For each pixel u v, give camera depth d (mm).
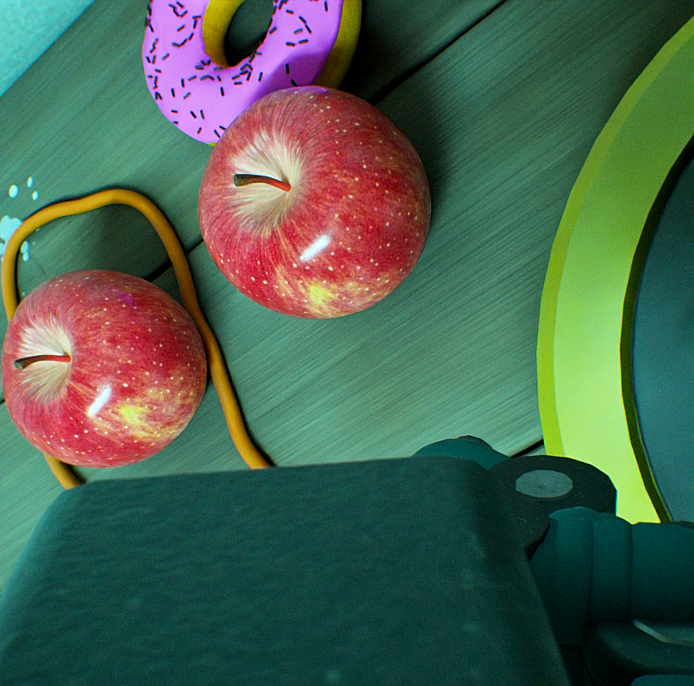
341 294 326
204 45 403
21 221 493
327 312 337
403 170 322
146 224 445
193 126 394
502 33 355
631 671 103
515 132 349
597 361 251
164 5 402
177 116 397
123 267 451
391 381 369
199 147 431
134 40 459
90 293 370
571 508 133
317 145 312
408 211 323
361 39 389
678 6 321
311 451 386
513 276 345
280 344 398
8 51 492
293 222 313
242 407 406
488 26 359
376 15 386
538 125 345
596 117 333
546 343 264
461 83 363
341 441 379
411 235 328
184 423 393
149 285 391
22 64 504
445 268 360
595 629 108
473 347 351
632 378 256
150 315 374
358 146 312
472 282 354
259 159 329
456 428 353
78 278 378
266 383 400
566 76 341
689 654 102
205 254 424
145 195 447
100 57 471
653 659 102
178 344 379
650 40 325
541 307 271
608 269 252
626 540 110
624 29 330
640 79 259
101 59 471
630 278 250
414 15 376
